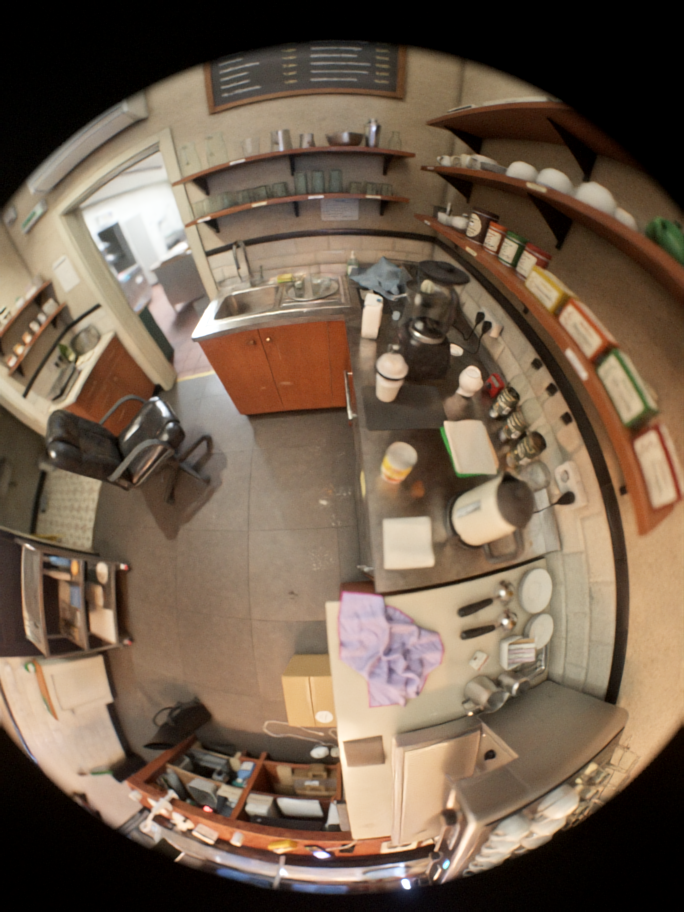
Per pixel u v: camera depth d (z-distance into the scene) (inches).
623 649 7.18
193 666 42.88
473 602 22.00
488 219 16.18
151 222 82.69
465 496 22.88
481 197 18.24
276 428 70.46
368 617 21.22
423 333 26.37
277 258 42.82
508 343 27.93
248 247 38.45
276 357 48.86
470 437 28.50
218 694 40.07
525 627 19.99
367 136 13.35
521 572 22.89
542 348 21.20
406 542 23.69
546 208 8.11
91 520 57.30
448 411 30.45
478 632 19.02
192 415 73.20
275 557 56.31
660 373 6.35
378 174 23.67
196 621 48.49
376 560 23.38
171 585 51.82
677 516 5.52
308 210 31.92
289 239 38.51
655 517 5.96
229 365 48.78
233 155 15.37
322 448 67.80
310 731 36.86
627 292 6.64
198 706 35.94
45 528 53.29
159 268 73.92
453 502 24.93
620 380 8.06
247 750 31.92
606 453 14.46
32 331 19.63
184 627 47.40
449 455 27.90
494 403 28.72
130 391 60.49
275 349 46.67
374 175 23.97
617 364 7.98
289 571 55.04
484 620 21.03
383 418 29.72
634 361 8.97
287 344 45.82
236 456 66.96
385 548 23.41
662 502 5.31
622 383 7.94
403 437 28.81
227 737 33.53
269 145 15.11
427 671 18.74
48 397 30.93
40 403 31.04
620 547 11.77
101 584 42.80
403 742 13.00
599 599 13.07
